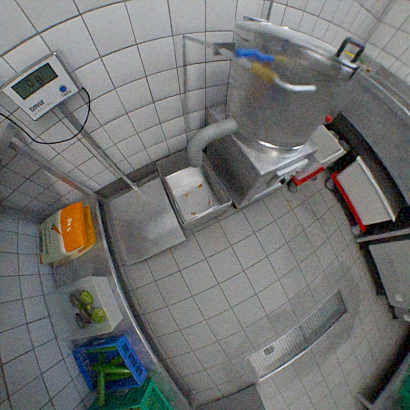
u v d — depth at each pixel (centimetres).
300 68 22.2
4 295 32.1
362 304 75.4
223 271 92.8
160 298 86.2
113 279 71.7
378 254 70.7
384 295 74.6
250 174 60.8
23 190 51.7
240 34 23.6
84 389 38.0
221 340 75.9
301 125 38.5
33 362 27.5
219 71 59.3
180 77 55.4
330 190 113.2
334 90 24.4
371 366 51.5
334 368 57.8
